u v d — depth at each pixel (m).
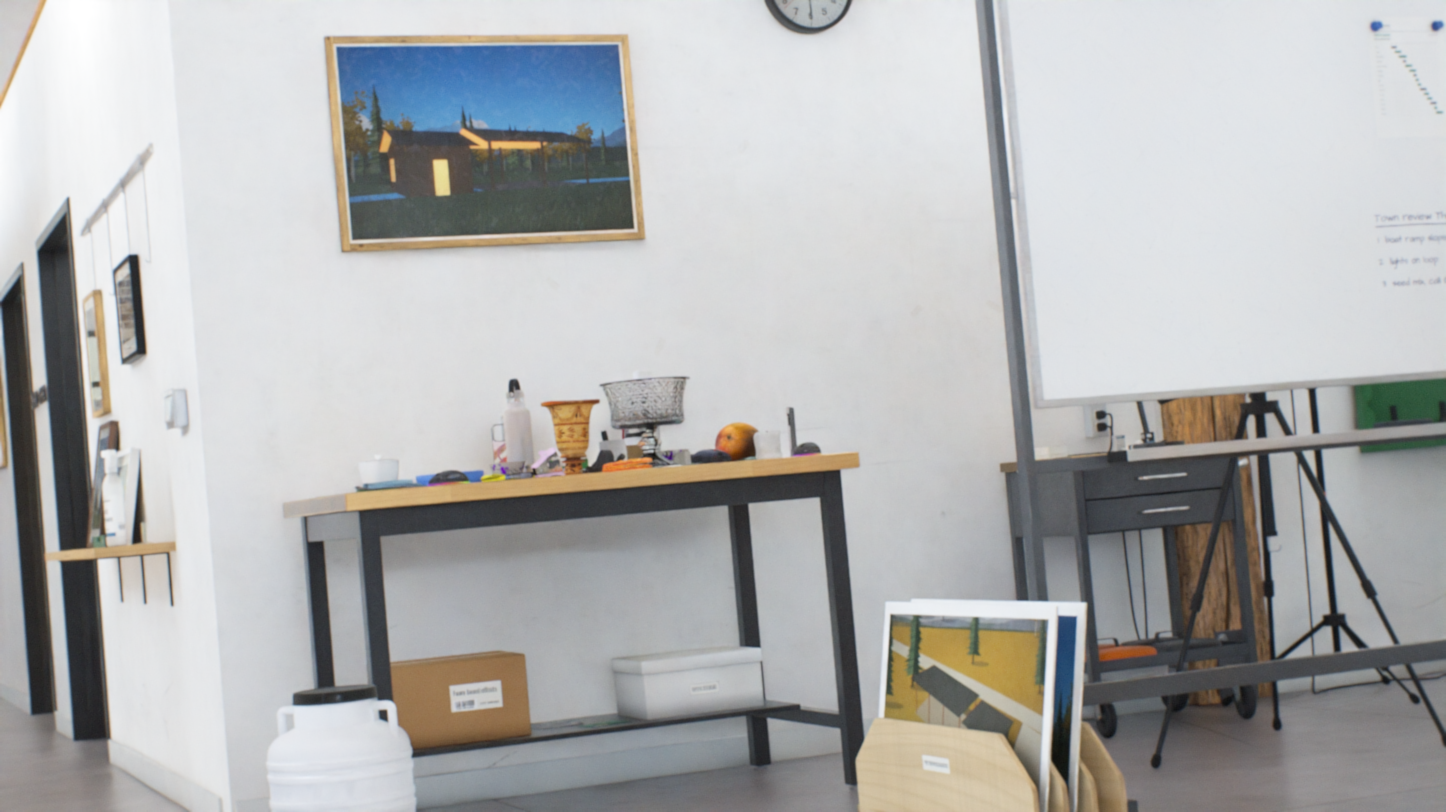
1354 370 5.240
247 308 6.496
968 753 4.658
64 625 10.049
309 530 6.313
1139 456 4.924
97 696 10.039
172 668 7.244
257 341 6.500
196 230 6.458
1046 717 4.484
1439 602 7.930
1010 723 4.614
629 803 6.297
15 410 11.918
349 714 5.371
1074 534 6.860
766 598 7.016
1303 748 6.233
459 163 6.728
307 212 6.577
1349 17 5.300
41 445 10.576
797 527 7.069
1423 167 5.348
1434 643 5.263
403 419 6.639
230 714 6.403
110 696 8.783
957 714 4.827
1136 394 5.023
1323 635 7.747
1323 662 5.150
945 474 7.268
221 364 6.458
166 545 6.998
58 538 10.042
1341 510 7.807
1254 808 5.266
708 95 7.056
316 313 6.567
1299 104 5.233
